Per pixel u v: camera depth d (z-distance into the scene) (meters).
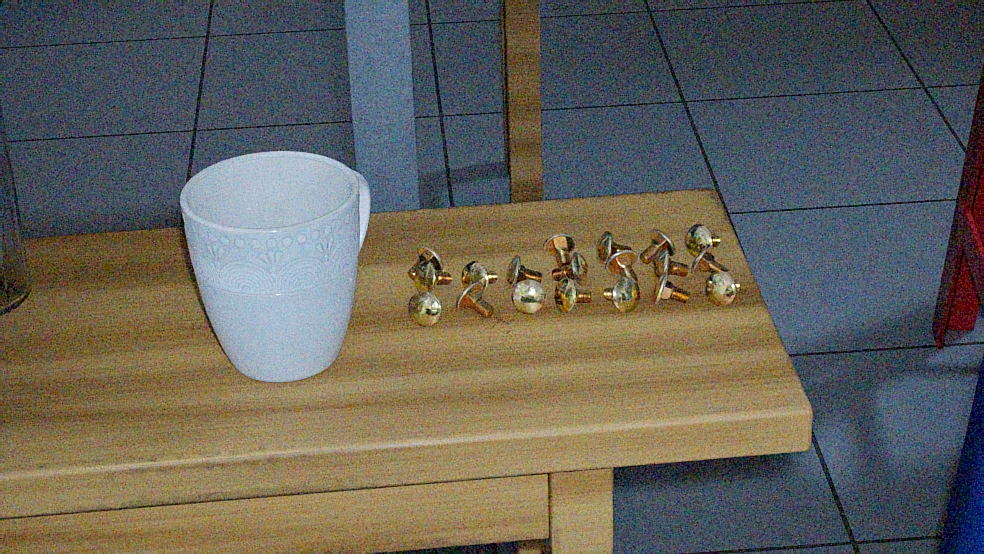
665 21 2.674
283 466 1.011
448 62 2.574
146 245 1.206
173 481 1.009
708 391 1.045
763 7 2.707
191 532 1.051
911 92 2.449
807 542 1.665
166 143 2.386
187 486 1.011
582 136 2.368
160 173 2.315
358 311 1.129
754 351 1.078
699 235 1.166
